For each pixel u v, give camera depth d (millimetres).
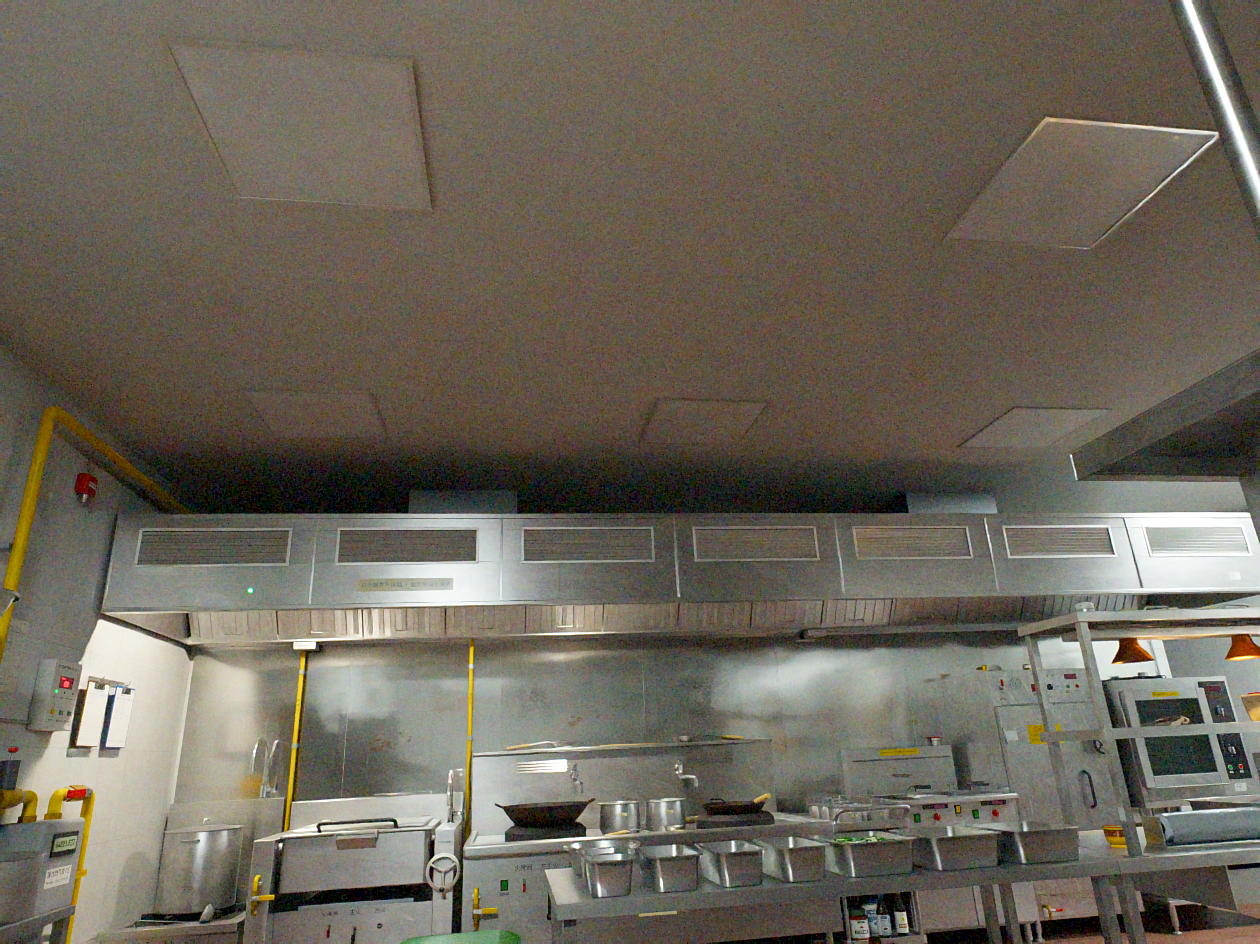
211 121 2197
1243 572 5141
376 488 5151
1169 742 5655
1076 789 5154
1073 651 6198
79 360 3417
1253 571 5155
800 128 2339
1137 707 5945
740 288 3131
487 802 5043
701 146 2389
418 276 2951
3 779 3121
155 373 3558
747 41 2043
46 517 3575
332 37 1974
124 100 2126
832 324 3432
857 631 5982
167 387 3690
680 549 4607
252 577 4189
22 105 2126
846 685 5826
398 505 5505
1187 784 5140
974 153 2473
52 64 2009
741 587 4584
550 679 5518
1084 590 4906
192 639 5083
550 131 2303
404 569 4325
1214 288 3301
